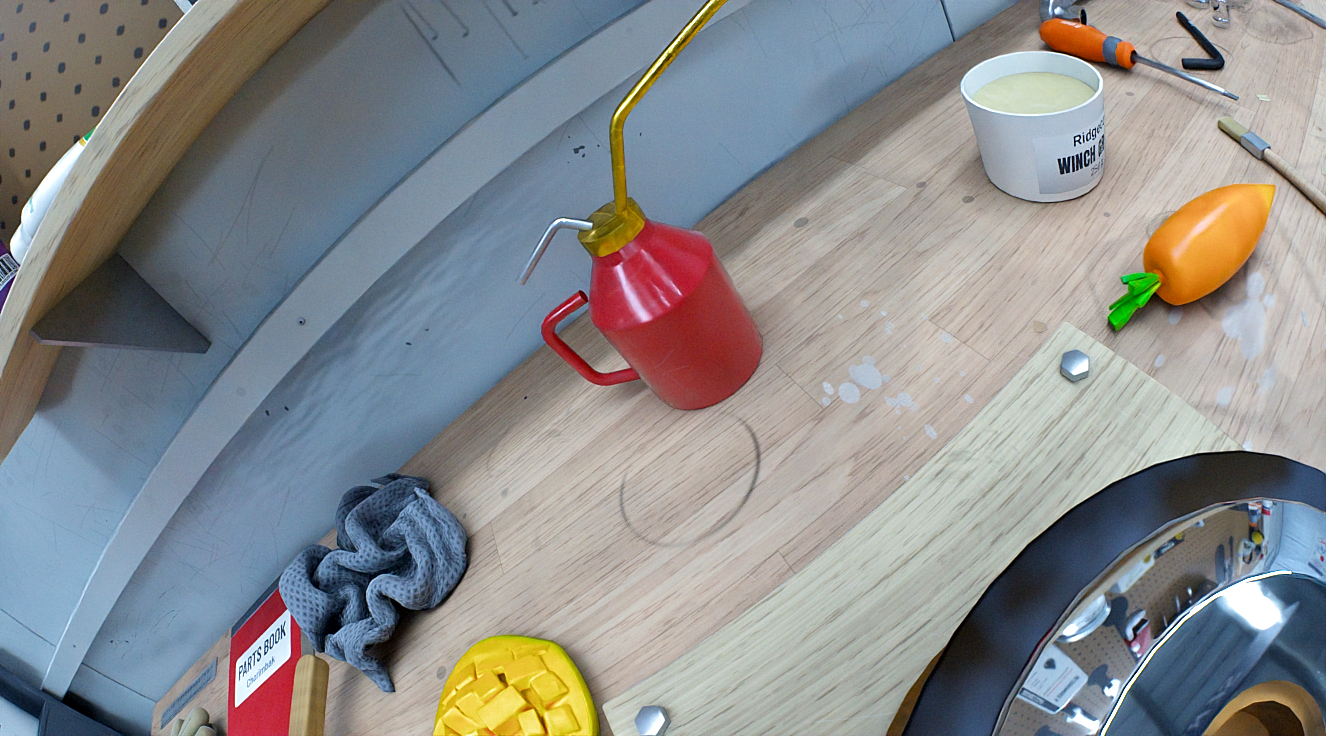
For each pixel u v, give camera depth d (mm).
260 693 333
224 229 305
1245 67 203
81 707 422
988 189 292
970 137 330
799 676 175
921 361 251
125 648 419
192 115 213
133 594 396
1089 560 58
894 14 406
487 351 439
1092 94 224
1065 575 59
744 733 171
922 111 378
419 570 308
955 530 178
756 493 257
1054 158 233
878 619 174
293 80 278
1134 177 230
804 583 198
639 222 255
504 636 258
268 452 400
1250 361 142
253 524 425
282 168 305
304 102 289
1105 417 165
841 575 192
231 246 313
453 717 212
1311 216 136
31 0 127
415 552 321
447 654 287
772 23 379
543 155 376
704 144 417
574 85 336
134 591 395
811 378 282
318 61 279
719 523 257
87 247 193
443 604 315
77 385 290
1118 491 61
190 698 415
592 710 211
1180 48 255
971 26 438
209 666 430
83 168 141
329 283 339
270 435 394
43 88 167
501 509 343
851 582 188
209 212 294
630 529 282
